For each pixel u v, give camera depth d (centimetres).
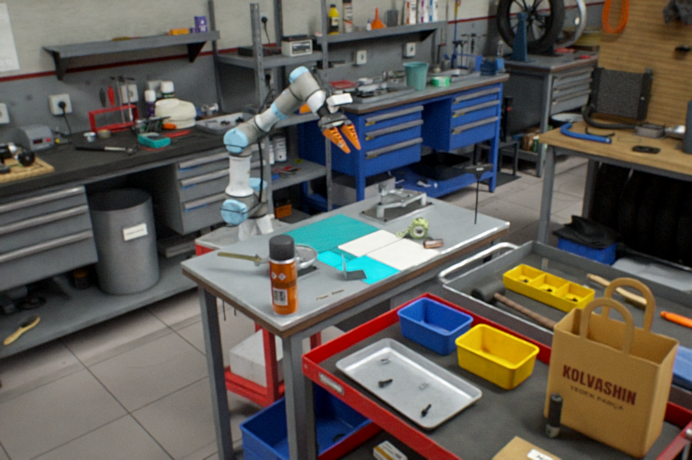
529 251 215.6
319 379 153.1
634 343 133.5
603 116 353.8
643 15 324.0
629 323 121.5
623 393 126.7
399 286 191.2
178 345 319.4
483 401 146.3
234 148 210.0
